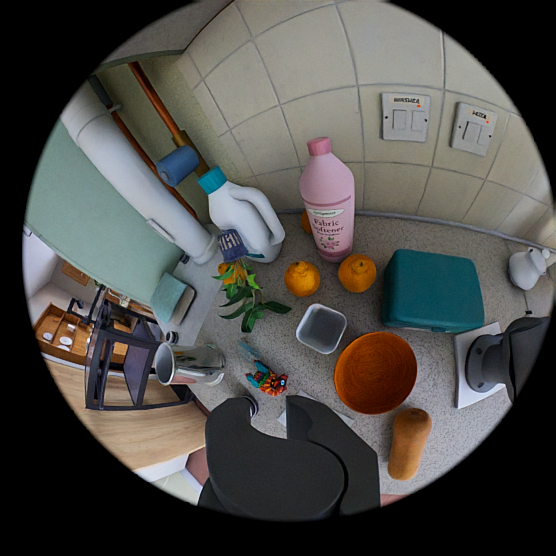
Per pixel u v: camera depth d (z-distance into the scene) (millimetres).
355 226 332
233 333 271
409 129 132
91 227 227
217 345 263
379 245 280
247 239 274
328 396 154
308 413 53
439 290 128
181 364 151
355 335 201
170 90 144
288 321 255
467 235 192
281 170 325
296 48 82
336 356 192
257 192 205
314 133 219
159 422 327
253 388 190
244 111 205
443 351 120
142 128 242
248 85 152
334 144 226
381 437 79
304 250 342
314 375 183
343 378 150
